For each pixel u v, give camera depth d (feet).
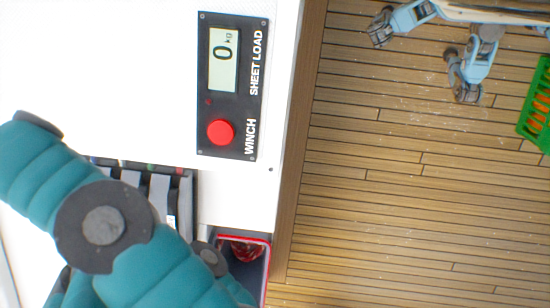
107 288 0.176
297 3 1.408
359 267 5.476
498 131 4.416
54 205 0.180
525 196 4.768
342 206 5.033
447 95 4.273
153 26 1.480
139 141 1.710
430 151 4.591
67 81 1.608
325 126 4.549
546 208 4.822
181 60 1.532
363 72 4.230
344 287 5.669
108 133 1.704
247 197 1.975
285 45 1.479
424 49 4.071
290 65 1.512
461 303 5.644
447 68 4.141
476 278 5.411
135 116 1.657
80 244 0.174
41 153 0.186
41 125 0.195
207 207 2.023
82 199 0.179
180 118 1.645
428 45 4.050
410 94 4.300
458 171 4.682
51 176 0.183
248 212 2.017
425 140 4.533
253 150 1.676
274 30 1.454
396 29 3.237
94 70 1.578
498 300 5.565
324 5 3.951
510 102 4.255
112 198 0.182
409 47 4.074
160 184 1.801
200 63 1.521
